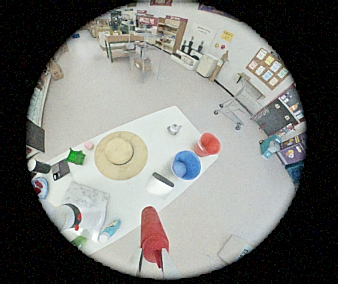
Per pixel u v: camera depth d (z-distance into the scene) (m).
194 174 0.523
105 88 1.893
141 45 1.660
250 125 2.536
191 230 0.997
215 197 1.281
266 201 1.391
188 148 0.746
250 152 1.942
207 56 2.701
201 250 0.869
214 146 0.682
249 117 2.781
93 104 1.610
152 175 0.572
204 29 2.478
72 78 1.875
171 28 3.408
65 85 1.706
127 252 0.732
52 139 1.103
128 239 0.815
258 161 1.873
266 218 1.203
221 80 3.203
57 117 1.293
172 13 2.851
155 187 0.552
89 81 1.921
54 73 1.567
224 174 1.507
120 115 1.622
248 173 1.633
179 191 0.575
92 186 0.469
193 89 2.632
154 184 0.558
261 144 2.139
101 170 0.522
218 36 2.325
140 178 0.564
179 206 1.134
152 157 0.647
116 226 0.346
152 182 0.560
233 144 1.914
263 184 1.583
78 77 1.933
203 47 2.966
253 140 2.206
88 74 2.062
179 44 3.601
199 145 0.612
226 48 2.393
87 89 1.774
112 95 1.824
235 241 0.867
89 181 0.477
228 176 1.504
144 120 0.783
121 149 0.515
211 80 3.329
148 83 2.288
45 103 1.346
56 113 1.321
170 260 0.083
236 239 0.885
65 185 0.420
